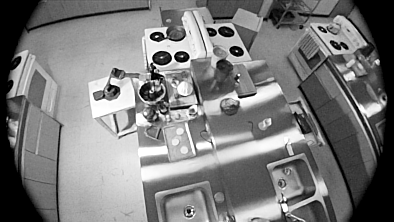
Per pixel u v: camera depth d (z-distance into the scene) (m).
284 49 3.620
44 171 1.722
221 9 3.576
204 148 1.499
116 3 3.429
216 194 1.322
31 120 1.662
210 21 2.413
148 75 1.472
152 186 1.313
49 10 3.028
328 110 2.517
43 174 1.690
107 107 1.727
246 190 1.230
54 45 3.071
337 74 2.260
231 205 1.183
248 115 1.700
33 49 2.987
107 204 1.957
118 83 1.876
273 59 3.424
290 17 3.943
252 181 1.265
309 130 1.784
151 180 1.334
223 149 1.362
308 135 1.810
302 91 3.071
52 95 2.403
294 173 1.646
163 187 1.318
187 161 1.432
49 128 1.989
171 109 1.647
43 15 3.058
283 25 4.071
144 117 1.488
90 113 2.492
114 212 1.926
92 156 2.207
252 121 1.673
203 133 1.564
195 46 1.808
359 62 2.305
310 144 1.761
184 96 1.681
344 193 2.261
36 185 1.513
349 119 2.171
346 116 2.214
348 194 2.255
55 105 2.487
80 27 3.364
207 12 2.515
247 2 3.537
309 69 2.948
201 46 1.766
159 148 1.460
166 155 1.438
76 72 2.814
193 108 1.598
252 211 1.164
